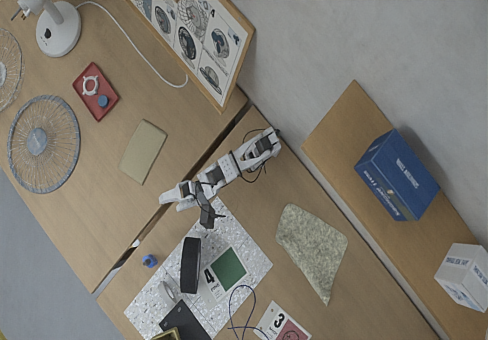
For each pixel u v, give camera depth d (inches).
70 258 44.96
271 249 45.02
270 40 28.83
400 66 17.53
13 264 80.04
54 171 45.53
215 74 37.62
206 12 32.33
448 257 21.06
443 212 21.64
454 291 20.06
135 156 45.16
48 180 45.47
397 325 44.50
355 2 17.10
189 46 38.06
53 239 45.08
